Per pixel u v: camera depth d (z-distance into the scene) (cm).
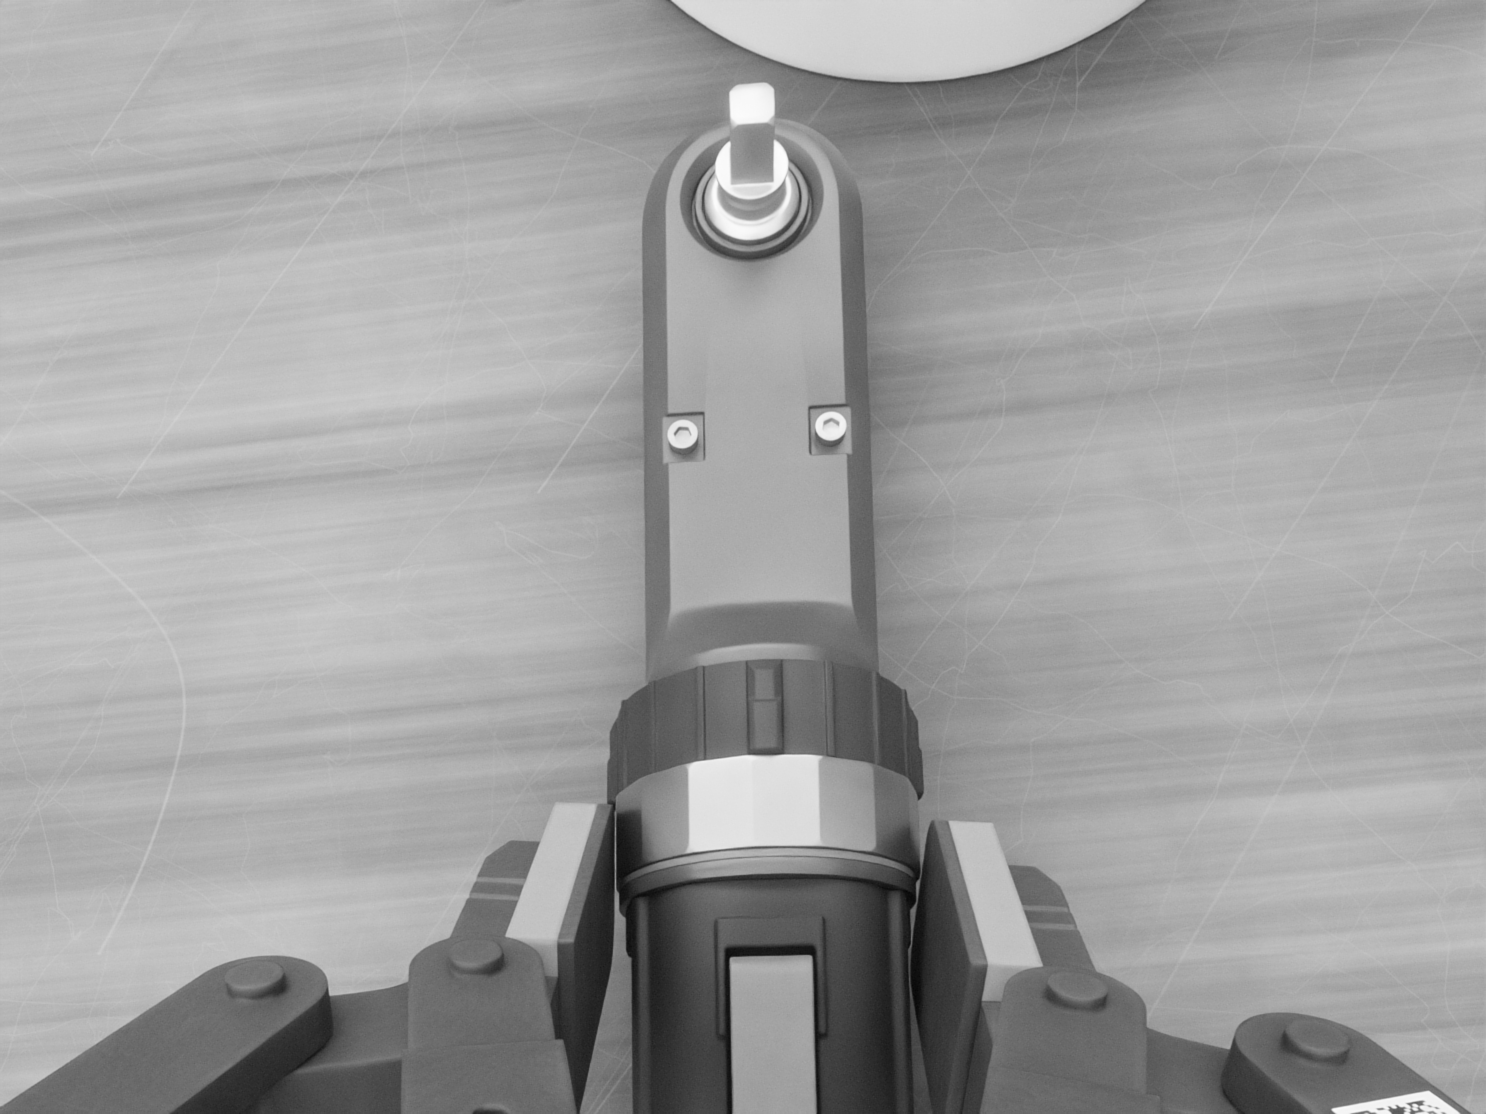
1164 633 17.9
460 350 19.2
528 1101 9.2
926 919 15.2
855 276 16.5
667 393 16.3
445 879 18.3
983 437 18.4
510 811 18.4
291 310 19.5
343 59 19.9
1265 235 18.4
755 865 14.2
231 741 18.8
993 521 18.3
